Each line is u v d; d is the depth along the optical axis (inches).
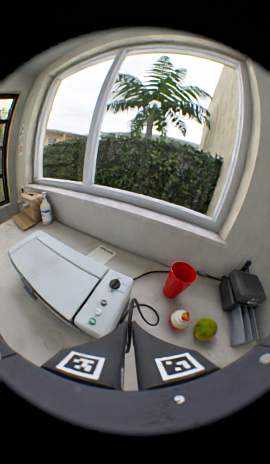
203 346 8.31
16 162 23.39
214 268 18.81
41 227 21.78
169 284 13.66
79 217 23.26
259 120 5.19
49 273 8.66
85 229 24.25
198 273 20.42
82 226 24.16
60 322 8.49
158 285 16.60
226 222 16.73
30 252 9.69
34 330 6.03
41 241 11.84
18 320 5.69
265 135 5.99
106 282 9.86
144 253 22.06
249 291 10.59
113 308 7.85
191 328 10.78
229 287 13.99
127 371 5.72
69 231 23.25
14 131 14.71
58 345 6.07
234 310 11.58
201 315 12.48
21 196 20.40
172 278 12.92
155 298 14.55
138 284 16.18
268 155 7.39
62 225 24.52
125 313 11.95
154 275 18.22
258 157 8.49
